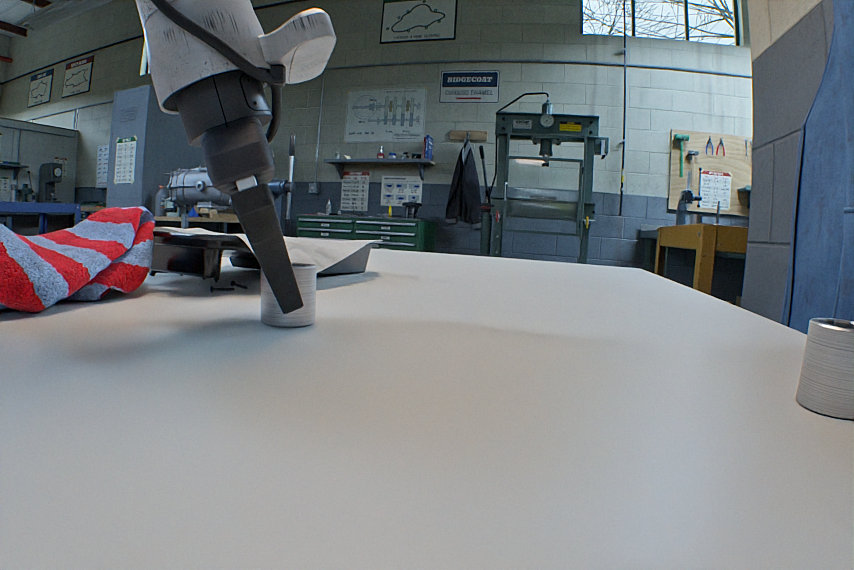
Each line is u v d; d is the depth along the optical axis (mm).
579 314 380
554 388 191
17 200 4767
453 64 4194
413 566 80
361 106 4455
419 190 4383
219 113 232
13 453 92
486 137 4167
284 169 4727
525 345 265
